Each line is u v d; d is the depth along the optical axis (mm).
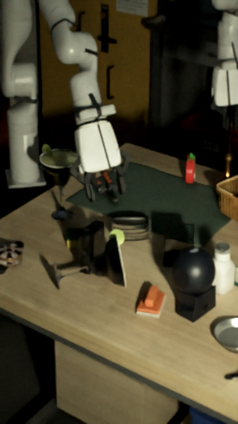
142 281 1944
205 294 1798
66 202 2301
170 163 2539
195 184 2402
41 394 2917
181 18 3817
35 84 2275
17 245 2015
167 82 4224
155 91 3998
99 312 1831
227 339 1730
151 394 2370
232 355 1698
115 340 1740
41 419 2542
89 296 1886
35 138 2354
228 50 2134
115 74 4251
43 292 1899
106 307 1848
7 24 2111
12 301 1880
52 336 1892
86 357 2412
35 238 2121
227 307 1852
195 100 4548
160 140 4315
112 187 2335
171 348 1718
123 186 1907
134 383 2324
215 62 3724
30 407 2857
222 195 2197
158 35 3872
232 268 1881
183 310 1808
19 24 2107
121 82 4246
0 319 3317
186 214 2240
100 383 2415
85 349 1837
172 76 4254
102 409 2452
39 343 3179
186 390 1638
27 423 2520
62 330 1808
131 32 4095
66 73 4454
